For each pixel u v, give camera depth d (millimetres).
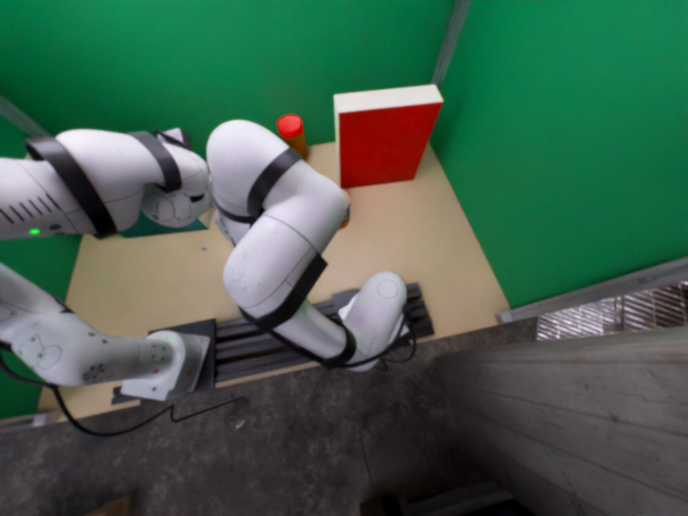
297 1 561
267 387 1249
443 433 1165
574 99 422
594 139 404
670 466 374
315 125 865
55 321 353
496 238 681
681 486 365
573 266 481
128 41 562
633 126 352
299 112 809
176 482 1090
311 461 1122
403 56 716
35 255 636
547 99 468
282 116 809
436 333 649
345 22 615
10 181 205
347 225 787
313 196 237
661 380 364
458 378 1054
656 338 449
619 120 367
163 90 669
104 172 248
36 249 641
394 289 360
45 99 628
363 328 335
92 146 241
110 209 270
